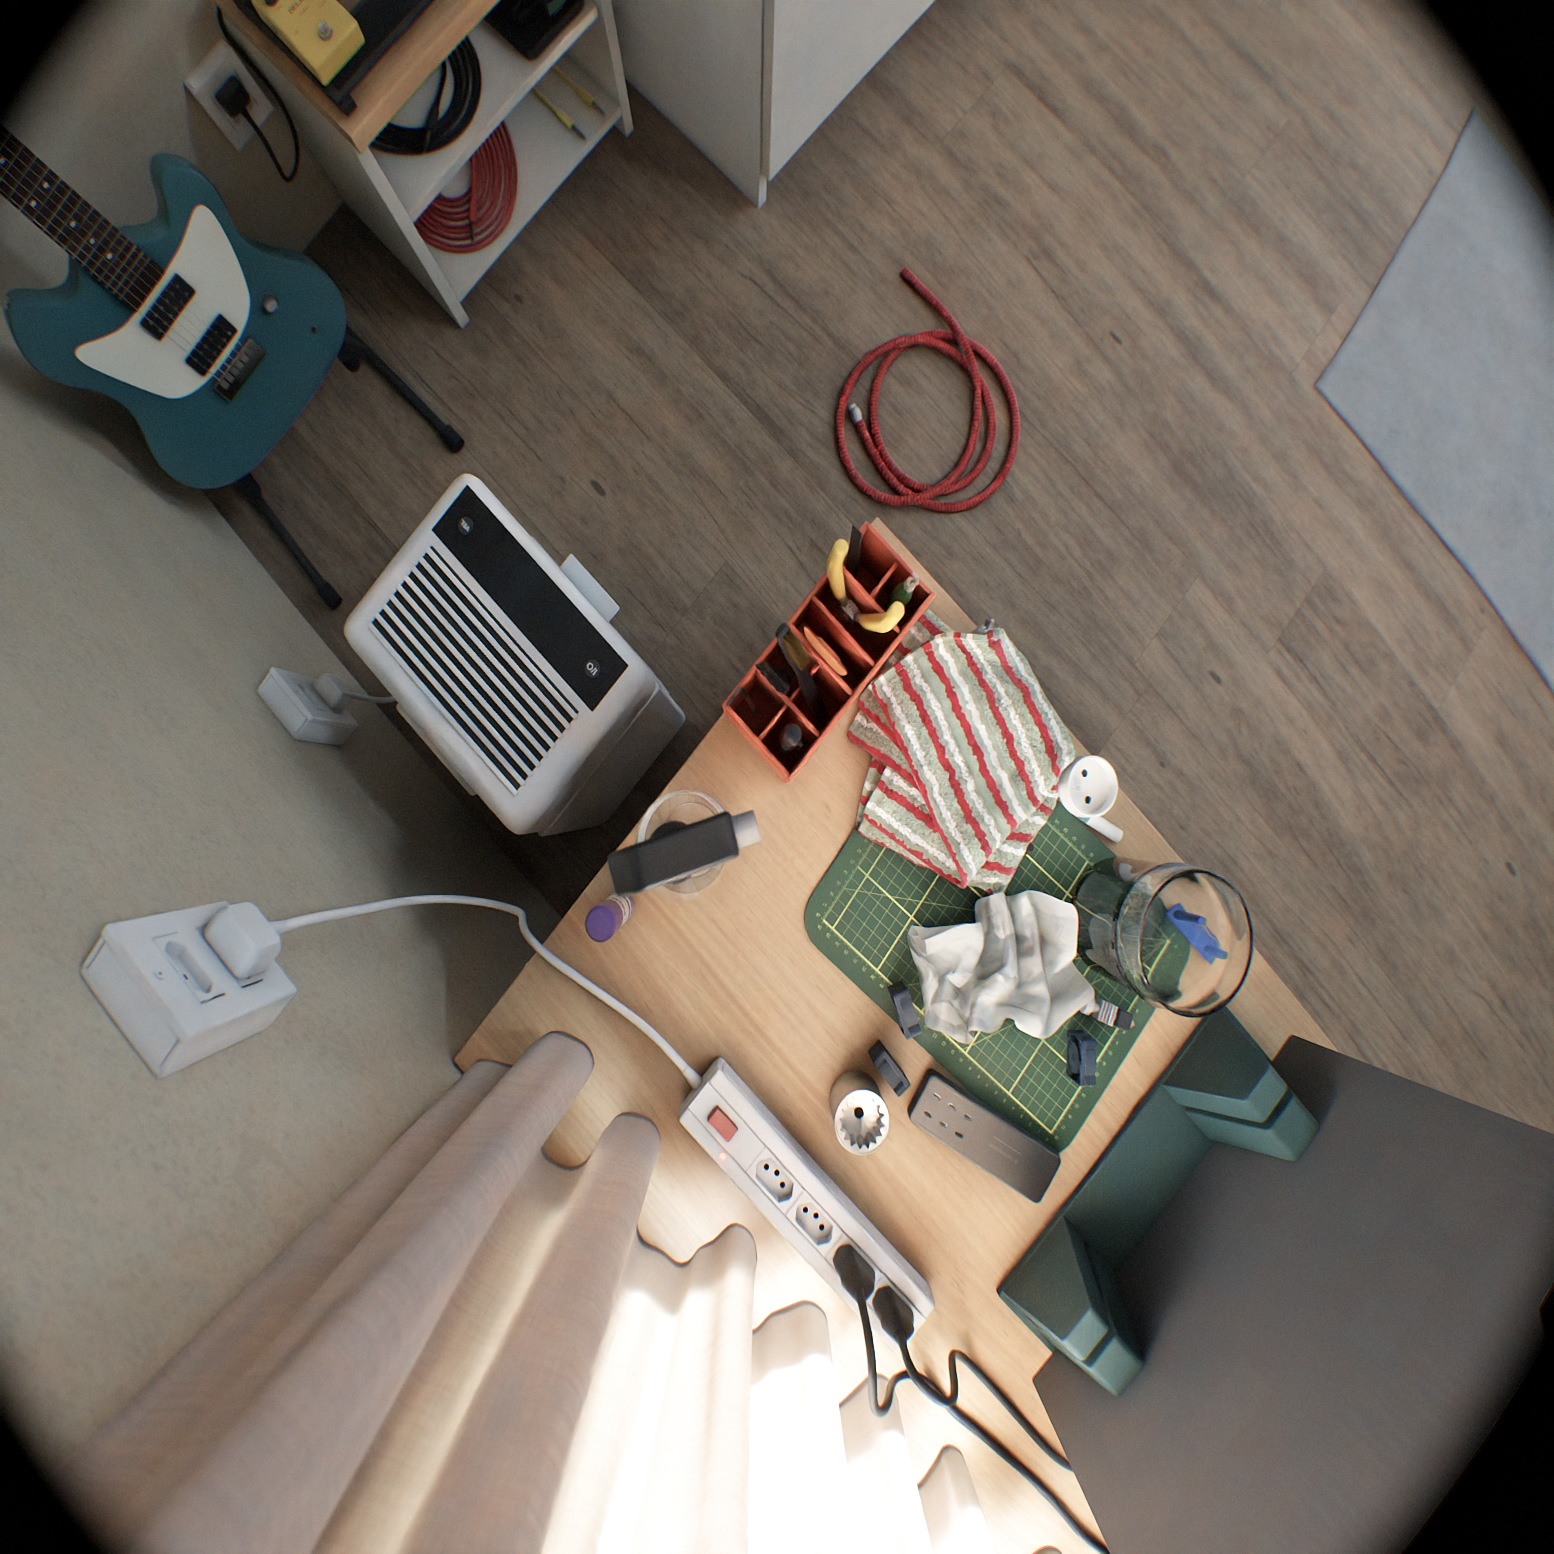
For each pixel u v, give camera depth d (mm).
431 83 1081
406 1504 317
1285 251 1333
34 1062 359
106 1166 357
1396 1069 1294
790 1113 708
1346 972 1298
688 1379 489
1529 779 1308
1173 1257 641
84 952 439
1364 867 1303
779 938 712
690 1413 456
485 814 1303
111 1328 302
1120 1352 587
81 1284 304
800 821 714
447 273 1258
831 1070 709
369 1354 271
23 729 520
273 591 1268
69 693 600
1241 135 1339
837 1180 706
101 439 1055
